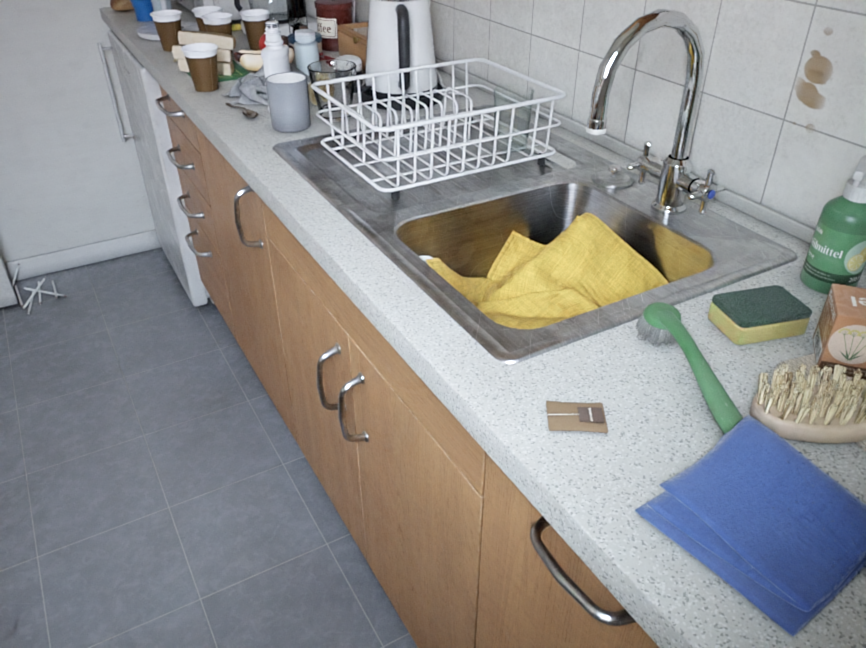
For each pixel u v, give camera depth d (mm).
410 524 1155
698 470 642
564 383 767
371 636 1510
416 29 1457
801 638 524
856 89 914
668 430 706
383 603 1575
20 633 1517
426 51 1492
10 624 1534
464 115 1121
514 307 1055
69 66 2461
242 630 1522
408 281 941
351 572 1641
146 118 2192
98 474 1892
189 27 2096
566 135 1394
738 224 1068
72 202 2684
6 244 2641
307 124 1417
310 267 1239
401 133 1341
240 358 2309
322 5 1867
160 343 2377
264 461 1931
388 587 1389
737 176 1109
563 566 742
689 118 1030
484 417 722
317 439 1563
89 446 1979
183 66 1750
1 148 2481
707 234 1045
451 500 967
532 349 810
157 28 1897
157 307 2558
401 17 1380
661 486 636
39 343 2378
